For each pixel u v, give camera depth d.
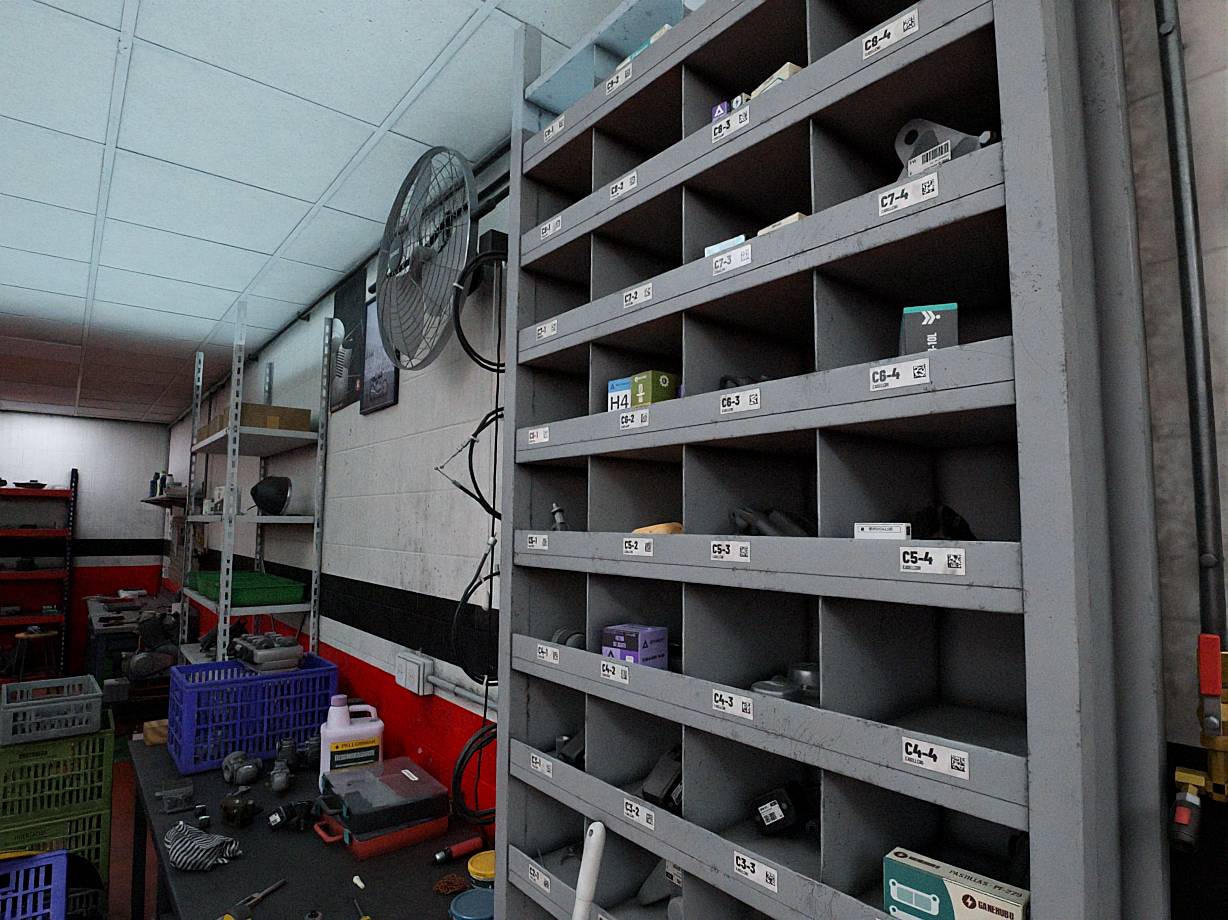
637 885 1.071
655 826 0.888
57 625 6.938
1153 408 0.742
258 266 2.895
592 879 0.937
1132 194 0.753
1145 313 0.753
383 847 1.677
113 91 1.684
